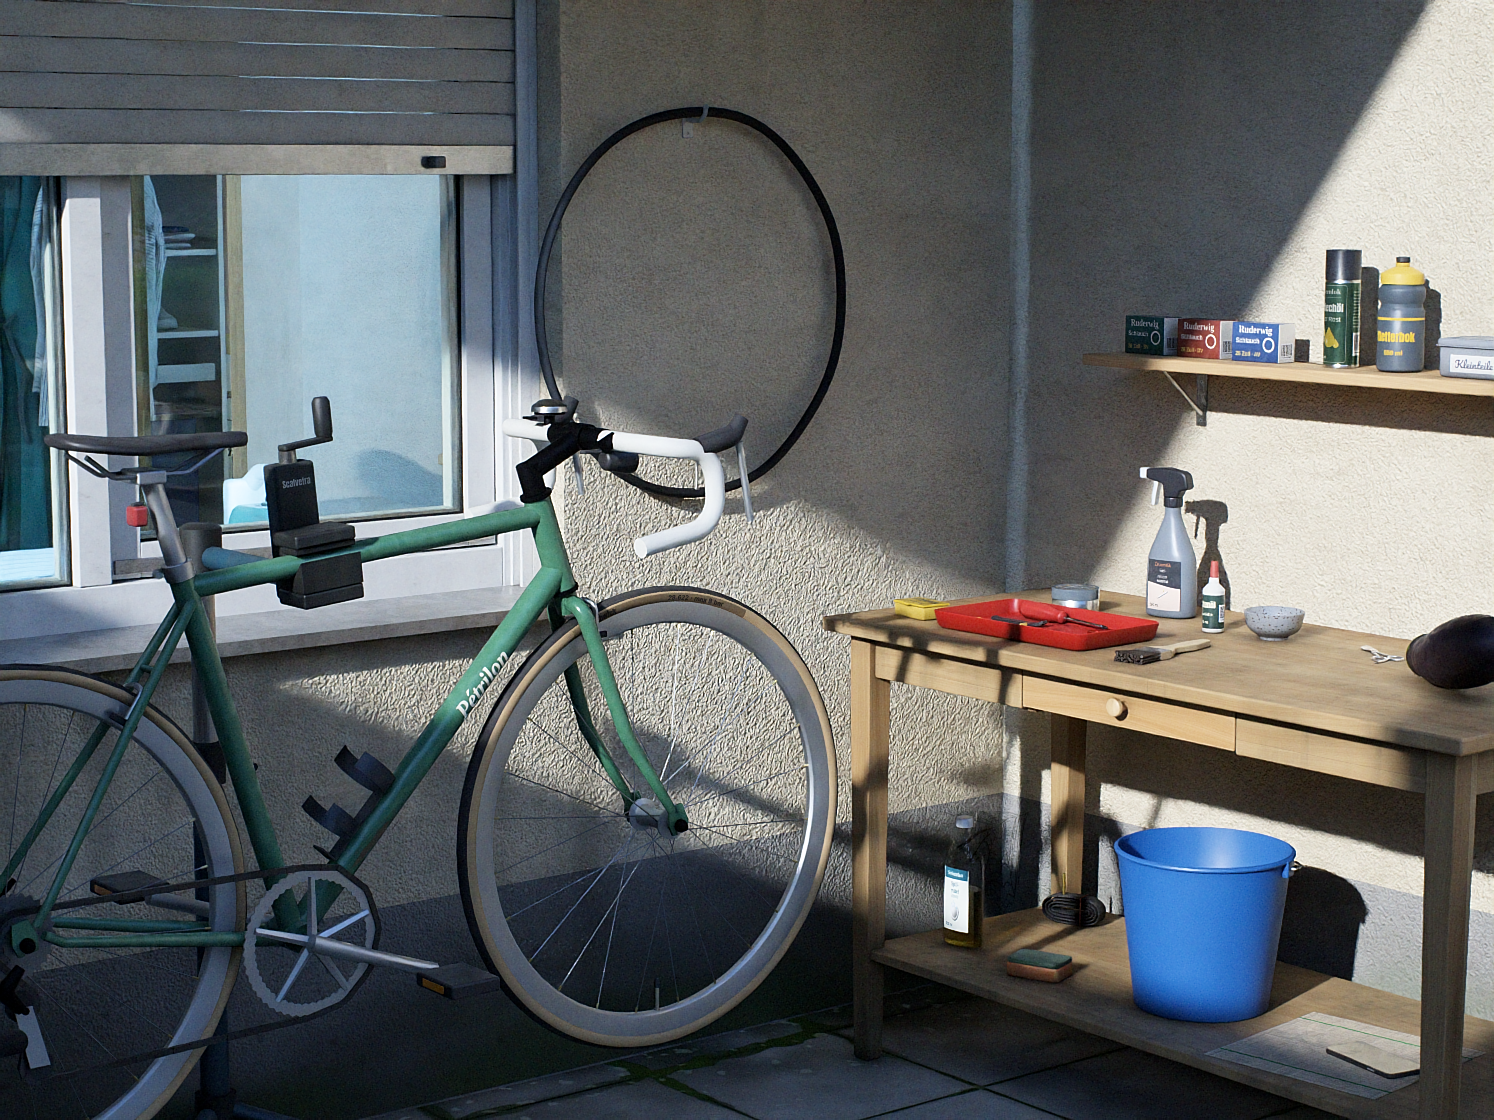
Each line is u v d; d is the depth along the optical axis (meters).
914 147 5.117
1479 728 3.869
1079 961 4.815
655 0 4.725
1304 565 4.796
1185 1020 4.472
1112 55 5.045
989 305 5.275
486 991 3.684
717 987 4.170
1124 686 4.283
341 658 4.486
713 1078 4.821
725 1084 4.789
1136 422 5.075
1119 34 5.027
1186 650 4.470
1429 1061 3.933
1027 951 4.760
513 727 3.889
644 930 4.926
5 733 4.143
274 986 4.474
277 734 4.428
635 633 4.844
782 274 4.959
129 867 4.293
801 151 4.955
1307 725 4.007
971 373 5.265
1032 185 5.231
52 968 4.231
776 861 5.097
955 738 5.341
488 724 3.870
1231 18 4.819
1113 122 5.057
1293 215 4.750
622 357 4.763
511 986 3.932
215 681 3.589
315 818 3.764
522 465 3.866
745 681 5.007
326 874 3.685
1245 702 4.094
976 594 5.335
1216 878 4.401
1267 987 4.505
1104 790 5.218
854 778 4.862
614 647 4.819
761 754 5.048
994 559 5.354
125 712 3.520
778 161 4.926
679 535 3.772
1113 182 5.069
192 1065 3.628
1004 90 5.239
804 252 4.984
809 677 4.209
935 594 5.269
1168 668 4.331
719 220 4.859
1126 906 4.528
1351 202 4.651
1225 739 4.194
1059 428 5.230
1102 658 4.419
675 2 4.751
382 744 4.551
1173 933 4.444
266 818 3.657
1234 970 4.446
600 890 4.857
